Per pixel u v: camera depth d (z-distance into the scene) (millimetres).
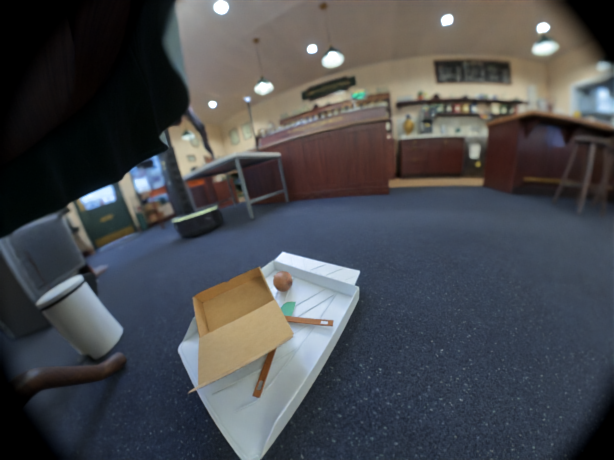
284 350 341
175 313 480
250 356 277
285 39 1782
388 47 2079
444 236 713
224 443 162
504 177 1297
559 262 324
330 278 496
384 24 1520
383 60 2514
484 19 908
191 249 1105
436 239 702
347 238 876
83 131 198
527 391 125
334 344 337
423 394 205
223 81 2514
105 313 327
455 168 2606
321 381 268
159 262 958
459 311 339
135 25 97
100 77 131
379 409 203
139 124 218
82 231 1715
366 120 1548
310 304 472
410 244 705
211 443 158
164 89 144
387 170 1724
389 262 608
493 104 1985
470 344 255
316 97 3441
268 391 254
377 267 593
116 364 233
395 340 322
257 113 4146
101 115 202
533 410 95
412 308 392
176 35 74
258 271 510
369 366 281
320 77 3141
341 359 306
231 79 2533
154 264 937
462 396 176
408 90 2695
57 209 216
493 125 1307
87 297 275
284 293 535
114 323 350
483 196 1279
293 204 2102
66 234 516
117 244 2040
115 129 222
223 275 699
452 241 656
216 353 285
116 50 107
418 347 291
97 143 235
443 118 2670
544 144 855
